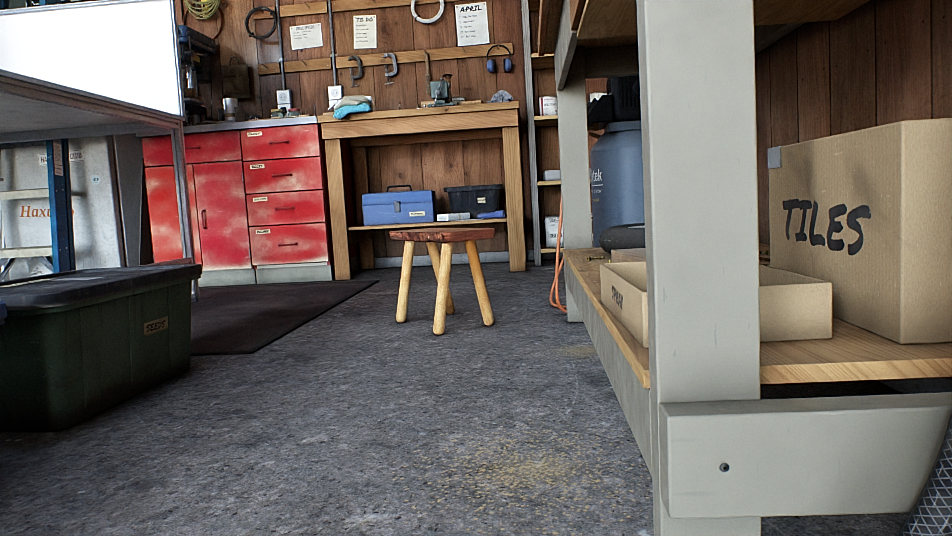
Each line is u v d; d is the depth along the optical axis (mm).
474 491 860
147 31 2881
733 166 513
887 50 1122
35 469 1017
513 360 1554
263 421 1202
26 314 1133
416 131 3402
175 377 1574
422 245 4100
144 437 1146
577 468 914
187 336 1629
